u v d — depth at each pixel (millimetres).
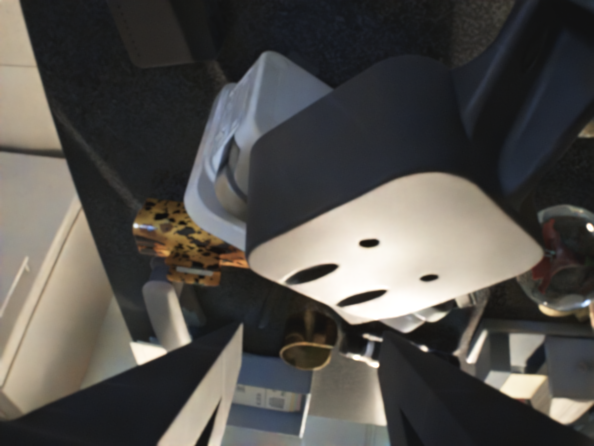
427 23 313
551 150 88
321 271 111
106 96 392
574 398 478
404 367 99
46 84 390
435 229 95
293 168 100
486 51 90
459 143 84
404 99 88
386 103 89
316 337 555
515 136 94
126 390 76
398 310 125
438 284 114
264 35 337
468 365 625
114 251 547
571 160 373
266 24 331
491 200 87
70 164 456
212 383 91
